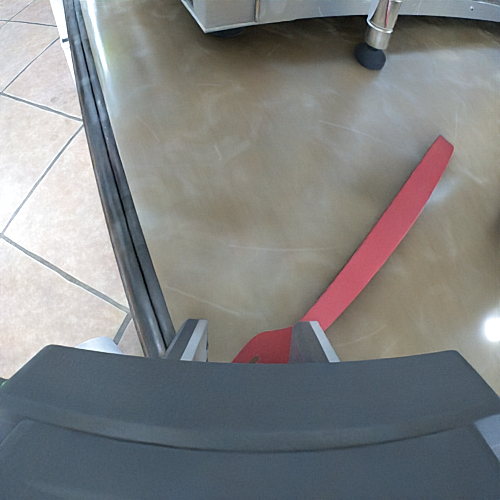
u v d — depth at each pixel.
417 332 0.139
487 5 0.228
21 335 0.842
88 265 0.932
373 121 0.198
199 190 0.178
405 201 0.165
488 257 0.153
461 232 0.162
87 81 0.221
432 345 0.135
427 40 0.247
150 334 0.147
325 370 0.063
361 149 0.188
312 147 0.189
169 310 0.151
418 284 0.150
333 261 0.159
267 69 0.220
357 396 0.053
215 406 0.055
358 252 0.153
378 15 0.187
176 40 0.237
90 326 0.856
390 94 0.210
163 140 0.194
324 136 0.193
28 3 1.655
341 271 0.149
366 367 0.062
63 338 0.840
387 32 0.195
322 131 0.194
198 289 0.155
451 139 0.193
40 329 0.851
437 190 0.175
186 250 0.164
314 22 0.249
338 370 0.063
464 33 0.263
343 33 0.243
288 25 0.246
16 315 0.867
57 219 0.999
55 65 1.335
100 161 0.191
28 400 0.053
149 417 0.052
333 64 0.224
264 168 0.183
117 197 0.178
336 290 0.145
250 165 0.184
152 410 0.054
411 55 0.234
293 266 0.158
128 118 0.202
